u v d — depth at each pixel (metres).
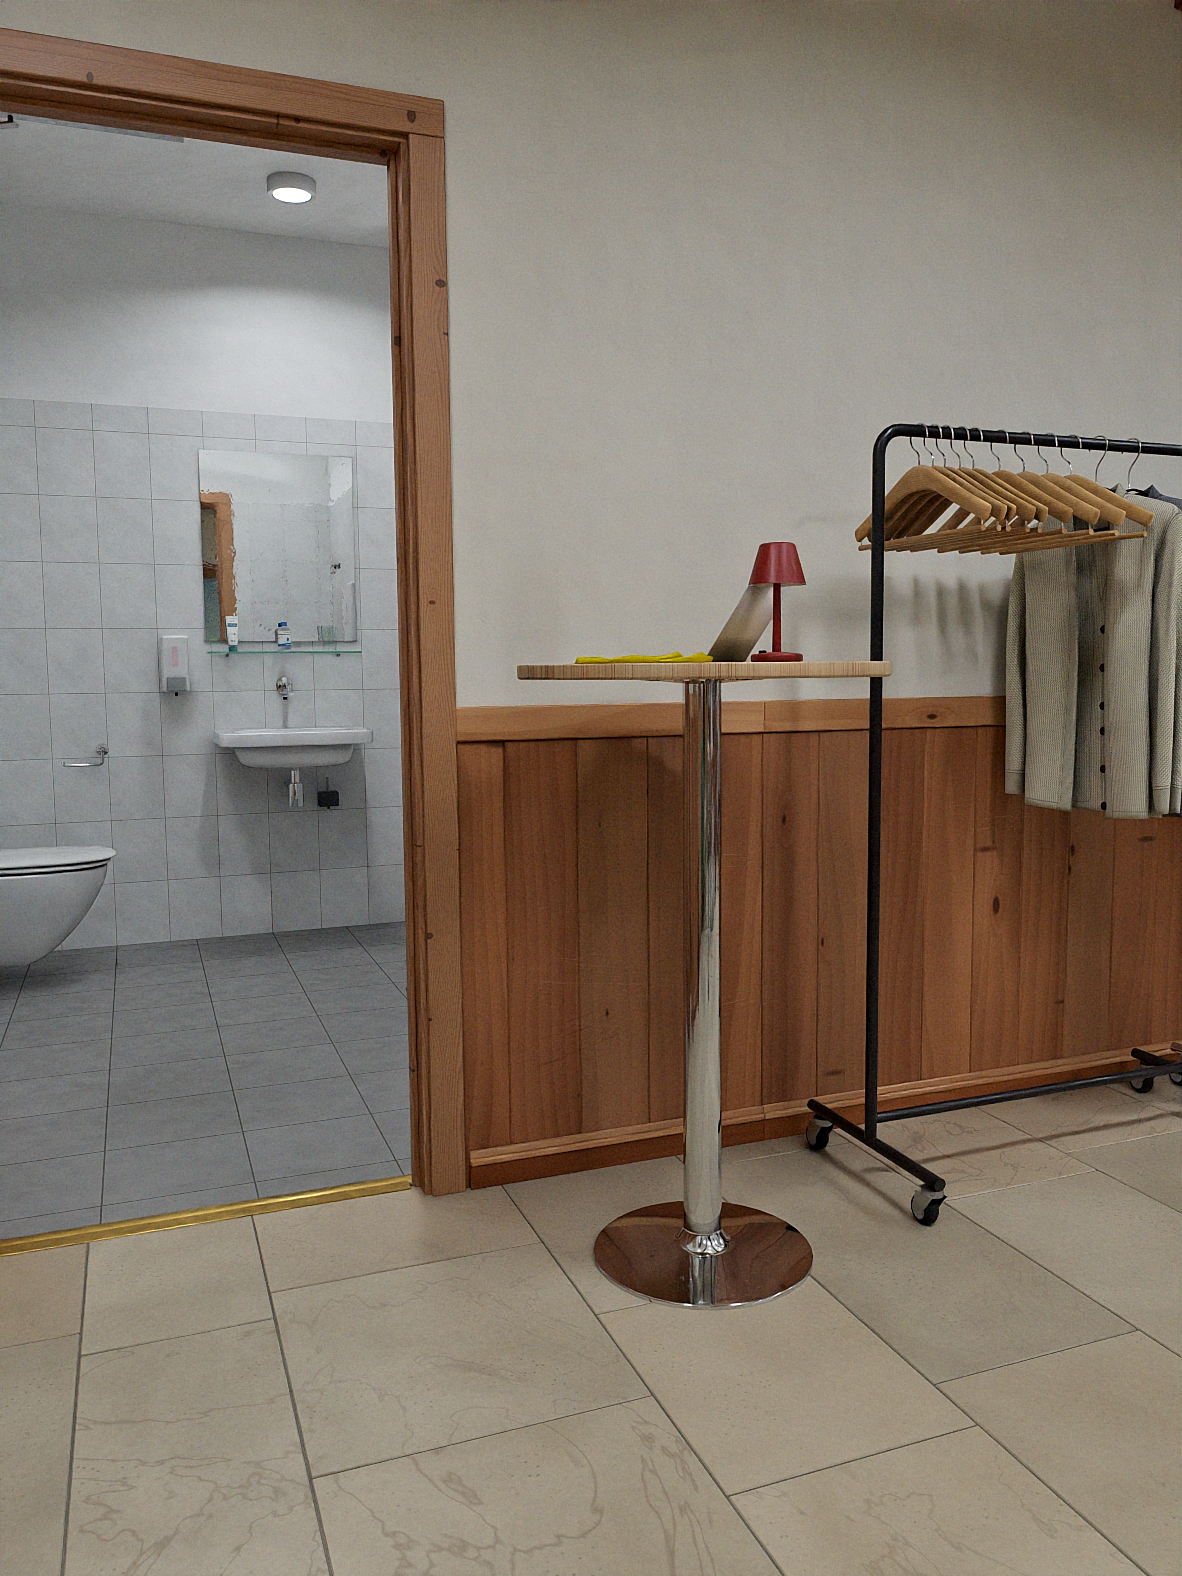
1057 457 2.871
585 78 2.381
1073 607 2.597
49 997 3.992
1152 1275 2.104
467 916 2.437
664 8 2.427
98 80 2.059
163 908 4.796
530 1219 2.342
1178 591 2.345
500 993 2.476
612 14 2.389
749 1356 1.868
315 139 2.251
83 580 4.592
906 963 2.836
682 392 2.511
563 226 2.389
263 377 4.765
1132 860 3.060
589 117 2.390
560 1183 2.505
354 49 2.220
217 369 4.701
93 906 4.702
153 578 4.681
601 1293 2.062
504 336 2.365
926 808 2.819
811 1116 2.761
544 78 2.351
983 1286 2.073
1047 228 2.806
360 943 4.744
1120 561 2.464
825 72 2.567
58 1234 2.291
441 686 2.362
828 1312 1.994
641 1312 1.999
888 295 2.668
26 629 4.535
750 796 2.648
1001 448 2.811
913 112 2.652
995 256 2.761
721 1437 1.672
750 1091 2.711
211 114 2.146
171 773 4.765
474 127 2.310
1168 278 2.946
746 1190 2.463
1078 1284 2.076
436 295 2.295
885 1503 1.537
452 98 2.291
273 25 2.166
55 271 4.470
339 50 2.210
